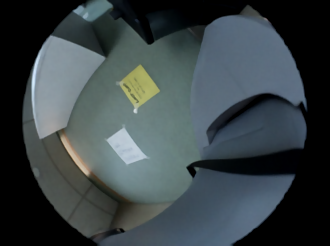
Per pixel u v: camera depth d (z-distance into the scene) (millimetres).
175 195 537
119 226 317
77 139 439
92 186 600
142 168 442
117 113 355
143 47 269
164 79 308
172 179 460
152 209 552
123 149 409
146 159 418
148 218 441
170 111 341
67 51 81
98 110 357
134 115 354
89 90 328
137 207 620
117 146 407
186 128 358
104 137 399
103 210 444
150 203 637
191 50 264
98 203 478
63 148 497
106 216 395
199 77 51
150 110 344
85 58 180
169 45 263
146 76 305
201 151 57
